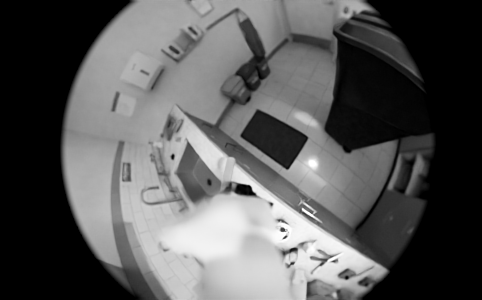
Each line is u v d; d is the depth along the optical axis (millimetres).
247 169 631
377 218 318
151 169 673
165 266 151
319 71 1085
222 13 441
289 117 1249
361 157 747
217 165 498
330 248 198
